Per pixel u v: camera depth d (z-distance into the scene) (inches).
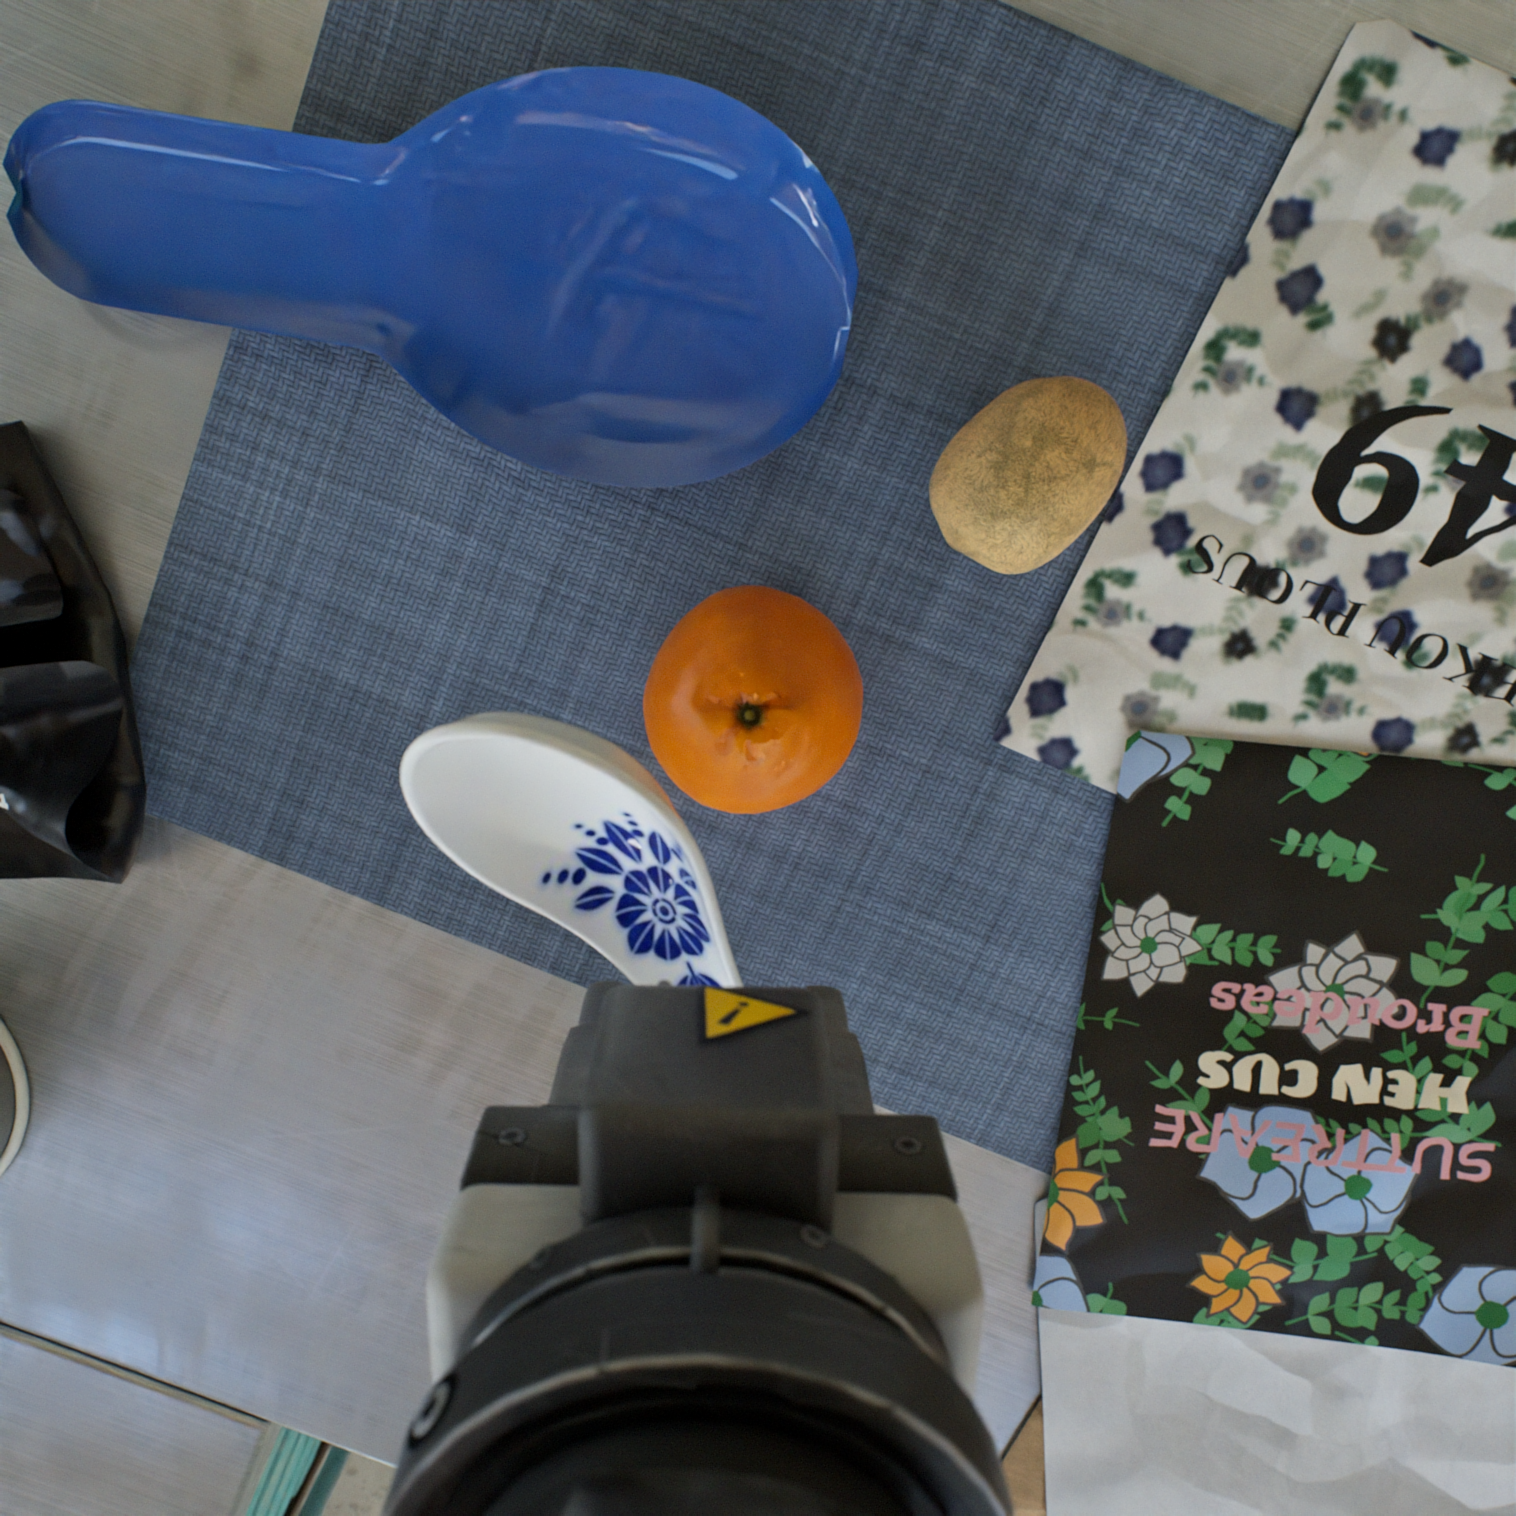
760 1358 4.72
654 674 12.49
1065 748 13.66
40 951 14.91
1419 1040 14.16
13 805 13.15
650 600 13.57
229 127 12.10
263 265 12.70
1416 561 13.06
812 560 13.39
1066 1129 14.62
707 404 12.74
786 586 13.47
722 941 8.95
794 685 11.83
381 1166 15.33
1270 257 12.47
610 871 9.20
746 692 11.73
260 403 13.31
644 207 12.26
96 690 13.11
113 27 12.66
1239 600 13.23
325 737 14.08
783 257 12.19
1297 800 13.60
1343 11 12.12
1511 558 13.00
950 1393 5.15
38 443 13.60
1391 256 12.44
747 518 13.33
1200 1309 15.03
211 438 13.42
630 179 12.15
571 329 12.74
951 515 11.90
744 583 13.48
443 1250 6.15
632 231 12.36
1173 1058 14.37
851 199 12.59
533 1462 5.10
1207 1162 14.57
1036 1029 14.45
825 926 14.30
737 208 12.09
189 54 12.68
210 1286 15.82
